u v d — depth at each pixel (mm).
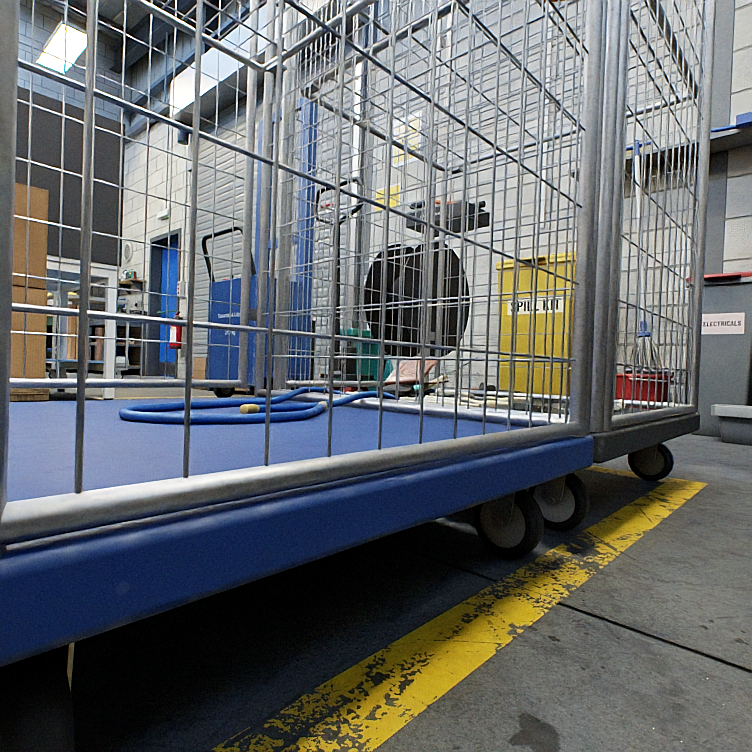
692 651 464
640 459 1222
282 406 830
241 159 5859
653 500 1022
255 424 654
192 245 256
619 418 763
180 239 6988
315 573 604
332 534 321
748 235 2612
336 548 324
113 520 227
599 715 369
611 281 718
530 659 438
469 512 888
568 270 2621
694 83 1138
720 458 1606
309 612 508
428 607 527
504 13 3601
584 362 643
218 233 3028
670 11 2873
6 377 197
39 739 241
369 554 671
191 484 254
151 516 244
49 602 204
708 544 762
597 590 584
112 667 406
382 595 552
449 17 1706
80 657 418
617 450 745
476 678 408
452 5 894
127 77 8729
